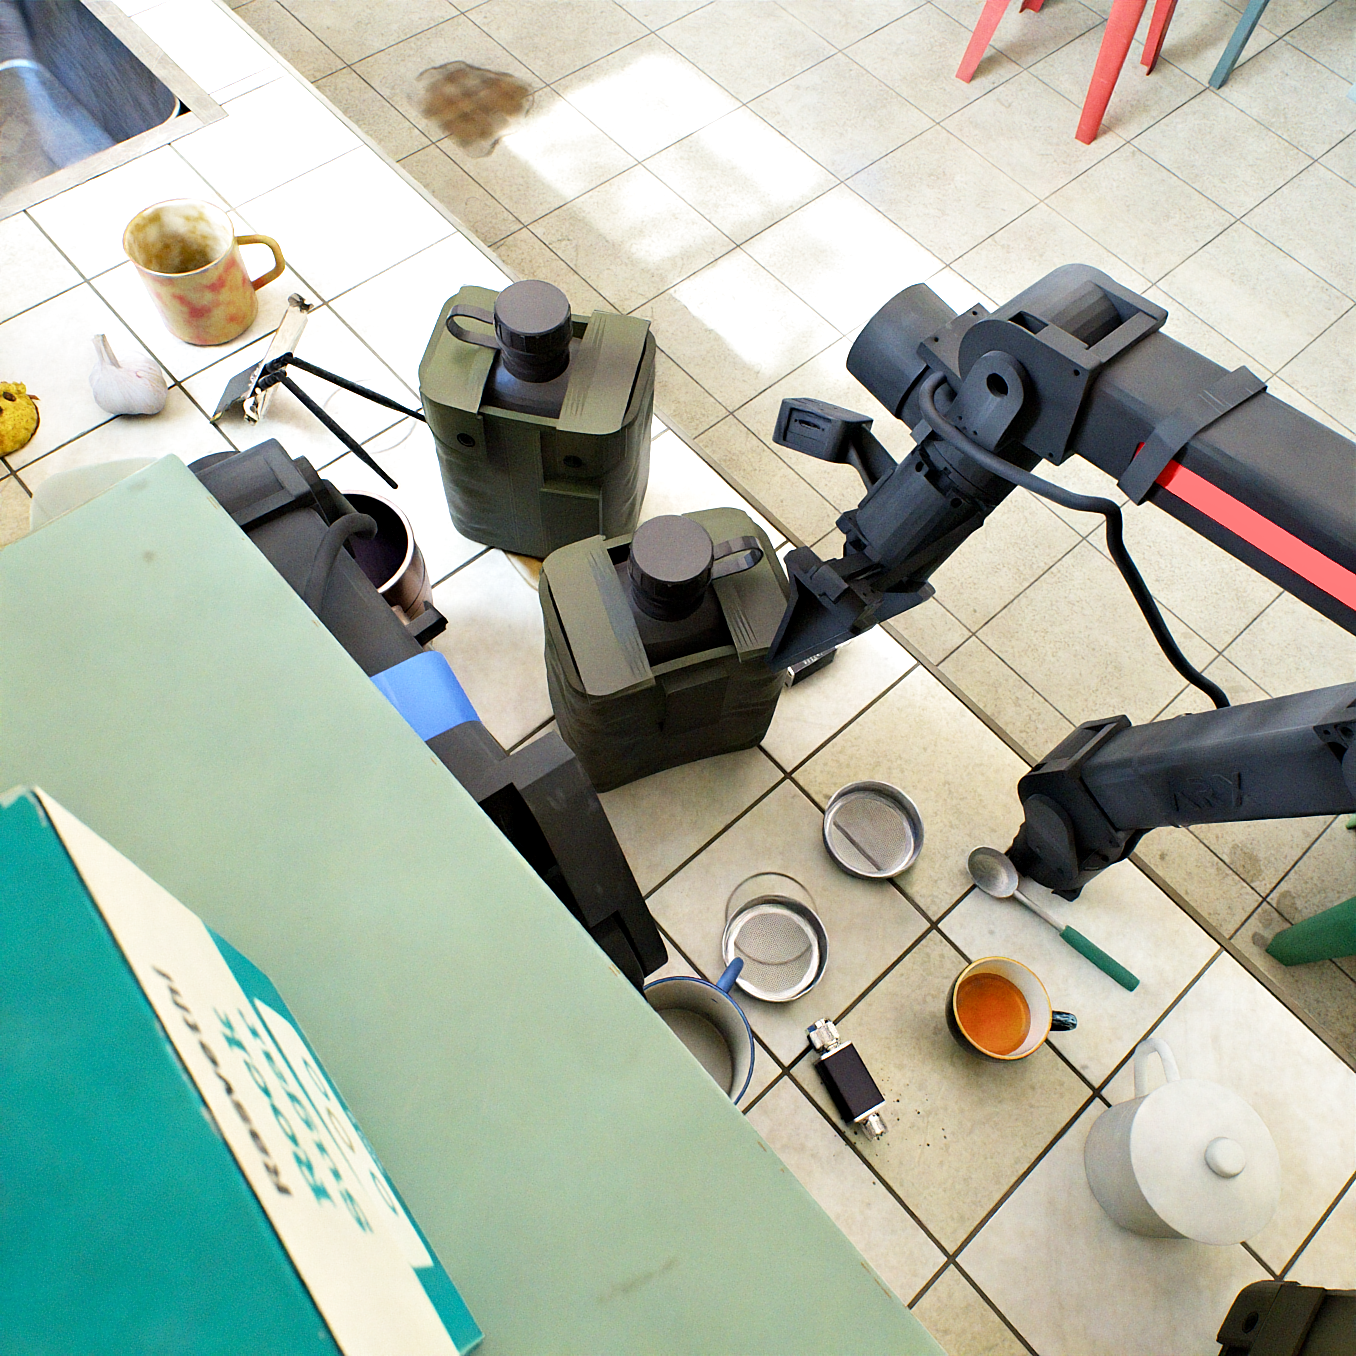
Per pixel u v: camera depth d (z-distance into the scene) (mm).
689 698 697
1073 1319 695
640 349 777
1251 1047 776
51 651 311
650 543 650
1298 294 2293
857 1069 725
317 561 440
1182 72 2585
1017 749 863
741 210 2288
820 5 2600
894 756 853
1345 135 2526
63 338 973
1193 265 2308
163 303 936
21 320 979
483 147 2316
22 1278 135
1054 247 2303
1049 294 525
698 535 654
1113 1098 754
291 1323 135
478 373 755
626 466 796
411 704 402
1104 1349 689
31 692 306
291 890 287
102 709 305
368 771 302
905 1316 254
